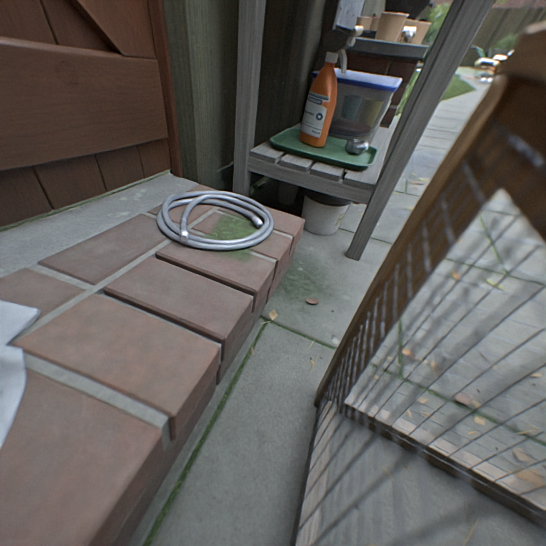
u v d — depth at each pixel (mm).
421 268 280
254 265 530
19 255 463
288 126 1422
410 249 255
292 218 707
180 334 386
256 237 589
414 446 458
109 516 260
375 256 924
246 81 727
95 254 487
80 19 501
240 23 674
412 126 652
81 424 296
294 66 1229
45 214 558
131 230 557
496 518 440
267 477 417
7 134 436
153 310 417
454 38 571
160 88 644
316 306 696
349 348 382
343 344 391
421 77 1192
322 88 852
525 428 548
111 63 535
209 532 372
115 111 563
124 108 578
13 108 434
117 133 579
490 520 436
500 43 14912
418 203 273
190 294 446
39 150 473
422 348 646
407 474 453
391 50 1292
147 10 600
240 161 846
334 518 399
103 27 511
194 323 403
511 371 640
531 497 413
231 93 834
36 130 463
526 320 778
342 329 650
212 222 632
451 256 989
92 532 247
